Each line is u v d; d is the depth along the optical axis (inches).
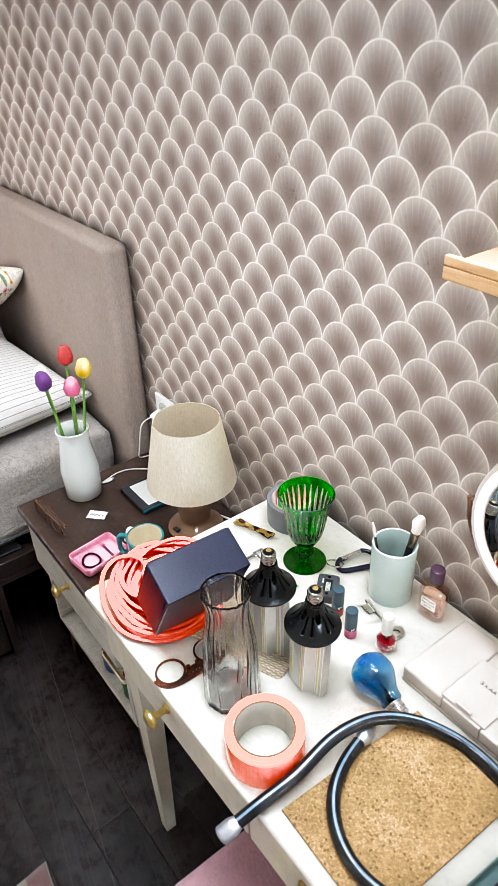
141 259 62.18
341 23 35.19
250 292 50.28
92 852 60.30
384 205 37.21
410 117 33.89
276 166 43.08
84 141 62.85
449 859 30.75
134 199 59.23
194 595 37.40
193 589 36.87
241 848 42.89
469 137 31.71
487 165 31.49
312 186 41.14
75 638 72.58
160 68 49.27
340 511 51.10
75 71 59.49
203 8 43.26
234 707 35.56
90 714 71.90
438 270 35.87
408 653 40.53
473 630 40.33
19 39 66.11
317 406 48.69
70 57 59.31
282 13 38.14
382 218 37.66
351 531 50.88
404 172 35.37
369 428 44.96
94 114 59.52
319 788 33.66
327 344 45.33
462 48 30.44
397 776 34.05
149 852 60.17
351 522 50.46
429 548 44.45
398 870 30.43
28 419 72.58
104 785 65.39
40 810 63.56
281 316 48.29
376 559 42.20
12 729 70.70
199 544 38.38
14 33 66.52
